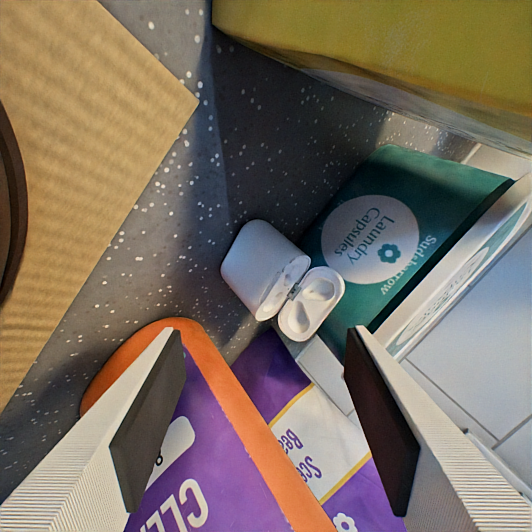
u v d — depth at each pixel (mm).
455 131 105
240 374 264
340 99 151
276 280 142
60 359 143
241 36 83
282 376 244
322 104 146
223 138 124
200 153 121
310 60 75
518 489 229
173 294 164
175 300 168
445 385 289
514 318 269
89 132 91
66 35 75
